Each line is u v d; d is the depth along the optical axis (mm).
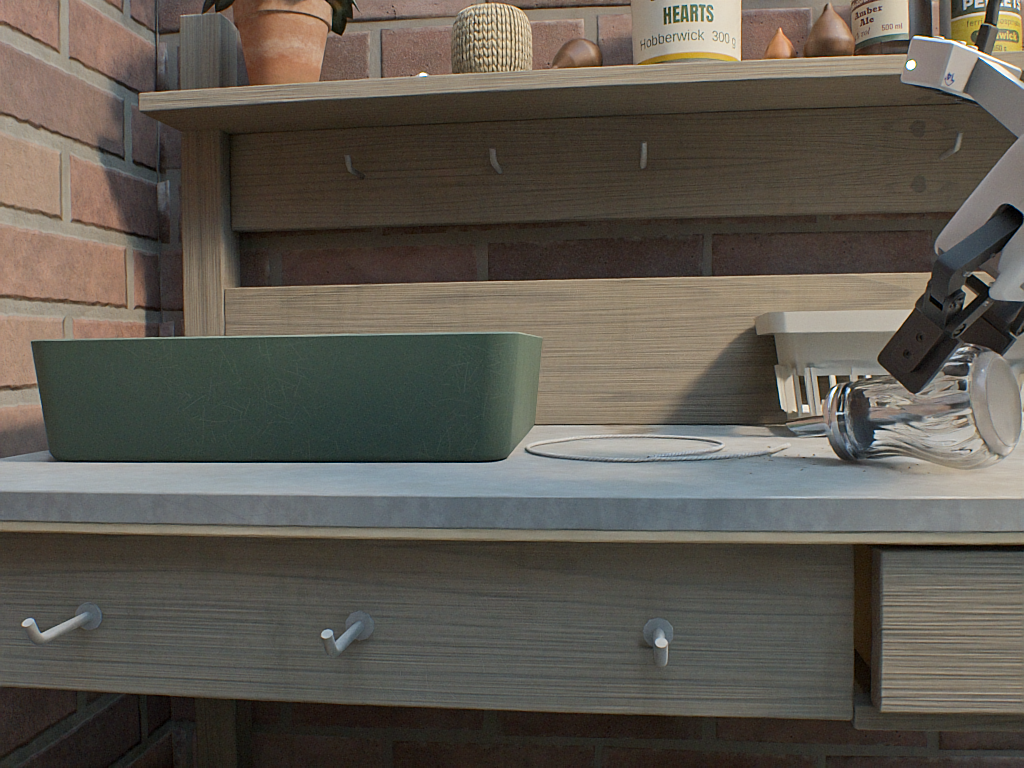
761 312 904
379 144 967
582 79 835
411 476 566
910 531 463
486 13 864
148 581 538
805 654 492
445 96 858
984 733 939
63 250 863
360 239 1010
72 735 865
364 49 1002
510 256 986
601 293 923
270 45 881
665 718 981
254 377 634
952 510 460
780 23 943
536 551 509
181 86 972
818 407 758
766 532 473
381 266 1006
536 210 949
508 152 950
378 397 628
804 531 470
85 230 898
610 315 922
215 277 974
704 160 926
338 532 502
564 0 971
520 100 875
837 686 490
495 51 864
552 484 524
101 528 520
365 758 1026
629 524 481
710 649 498
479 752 1008
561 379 931
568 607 507
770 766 969
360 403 630
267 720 1038
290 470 602
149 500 514
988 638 464
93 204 912
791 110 913
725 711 498
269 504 505
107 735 924
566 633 508
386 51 997
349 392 629
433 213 962
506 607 512
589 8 971
